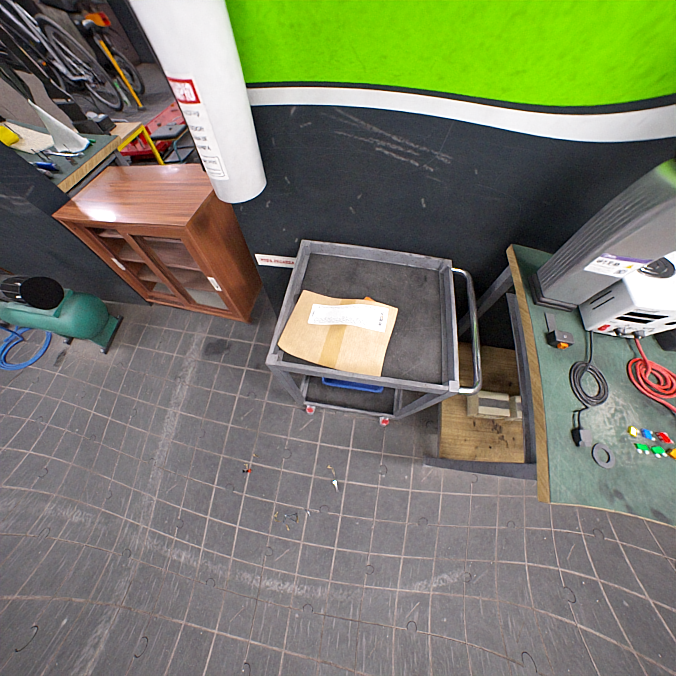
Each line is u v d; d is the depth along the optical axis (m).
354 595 0.934
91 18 2.919
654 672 0.858
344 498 1.128
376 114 0.451
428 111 0.425
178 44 0.285
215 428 1.265
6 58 0.862
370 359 0.656
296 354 0.665
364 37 0.339
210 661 0.835
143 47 4.235
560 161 0.443
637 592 0.928
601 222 0.381
